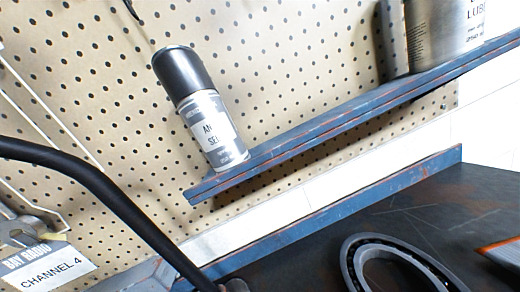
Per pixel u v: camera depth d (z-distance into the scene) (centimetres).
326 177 27.7
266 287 22.9
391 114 23.5
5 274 22.5
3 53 15.4
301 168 24.1
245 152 16.0
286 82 20.0
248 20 17.4
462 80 25.7
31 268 22.8
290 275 22.9
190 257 28.8
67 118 17.8
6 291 23.4
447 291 13.9
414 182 27.5
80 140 18.7
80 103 17.6
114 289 23.6
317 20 18.4
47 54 15.9
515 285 13.7
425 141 28.3
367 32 19.6
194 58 12.6
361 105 12.8
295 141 12.9
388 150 27.8
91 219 21.9
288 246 27.6
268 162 13.1
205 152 14.6
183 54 11.8
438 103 24.1
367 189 26.5
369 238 21.2
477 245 17.0
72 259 23.3
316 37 18.9
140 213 14.5
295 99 20.8
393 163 28.8
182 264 16.7
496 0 22.5
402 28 20.0
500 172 22.9
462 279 15.3
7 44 15.3
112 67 17.0
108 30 16.0
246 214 27.7
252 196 24.4
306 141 13.1
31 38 15.4
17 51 15.5
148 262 26.1
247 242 29.6
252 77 19.3
